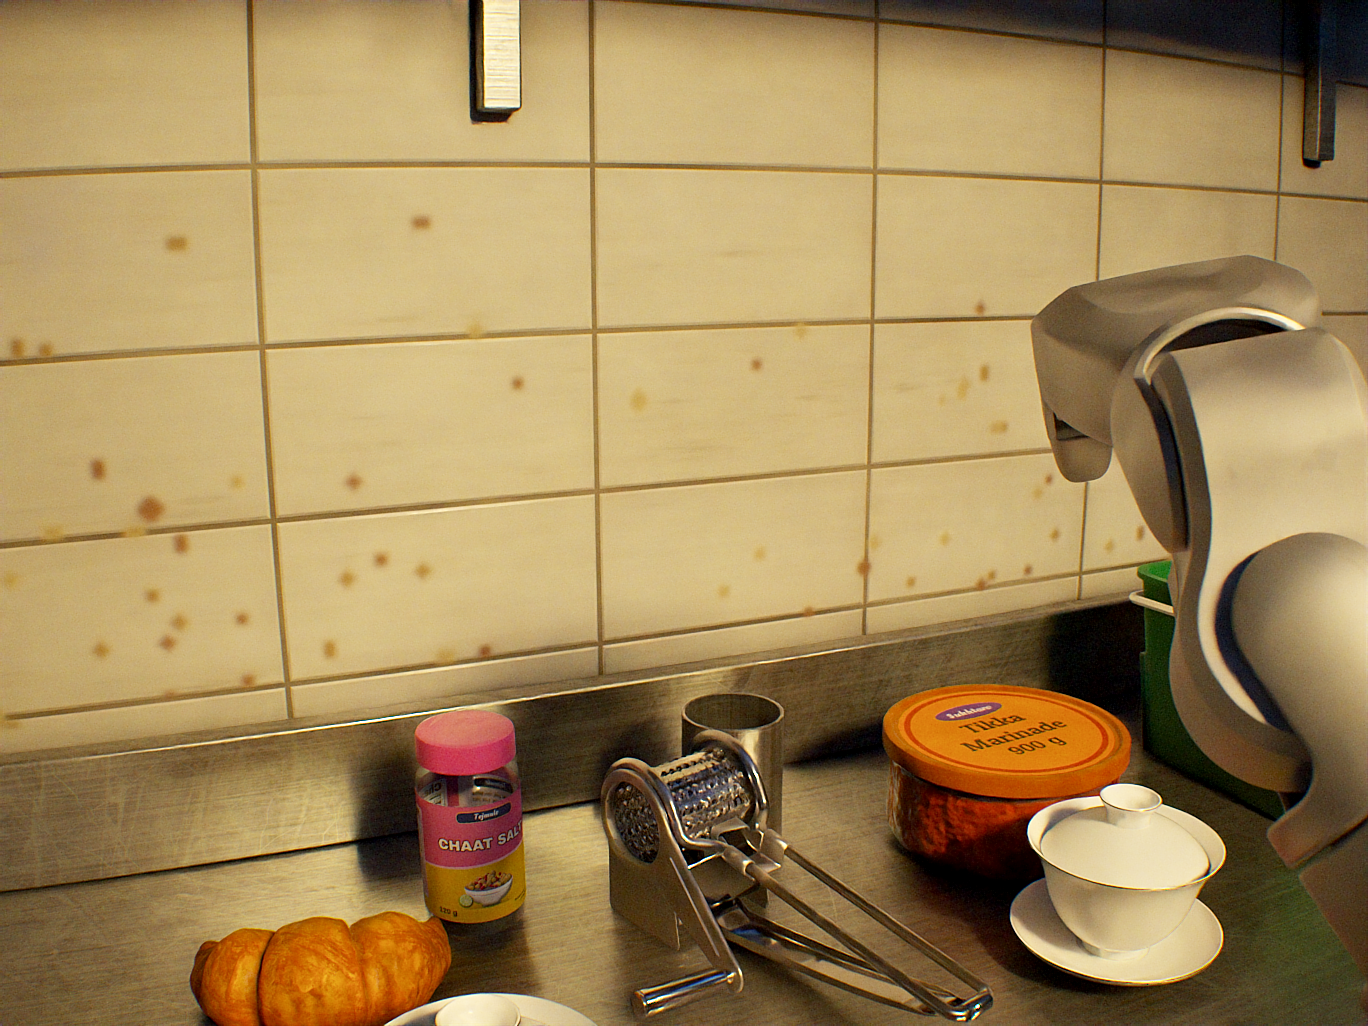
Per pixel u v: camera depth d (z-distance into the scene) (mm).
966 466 891
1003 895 675
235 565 695
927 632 882
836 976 577
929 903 669
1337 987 567
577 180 734
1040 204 874
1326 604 233
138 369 653
